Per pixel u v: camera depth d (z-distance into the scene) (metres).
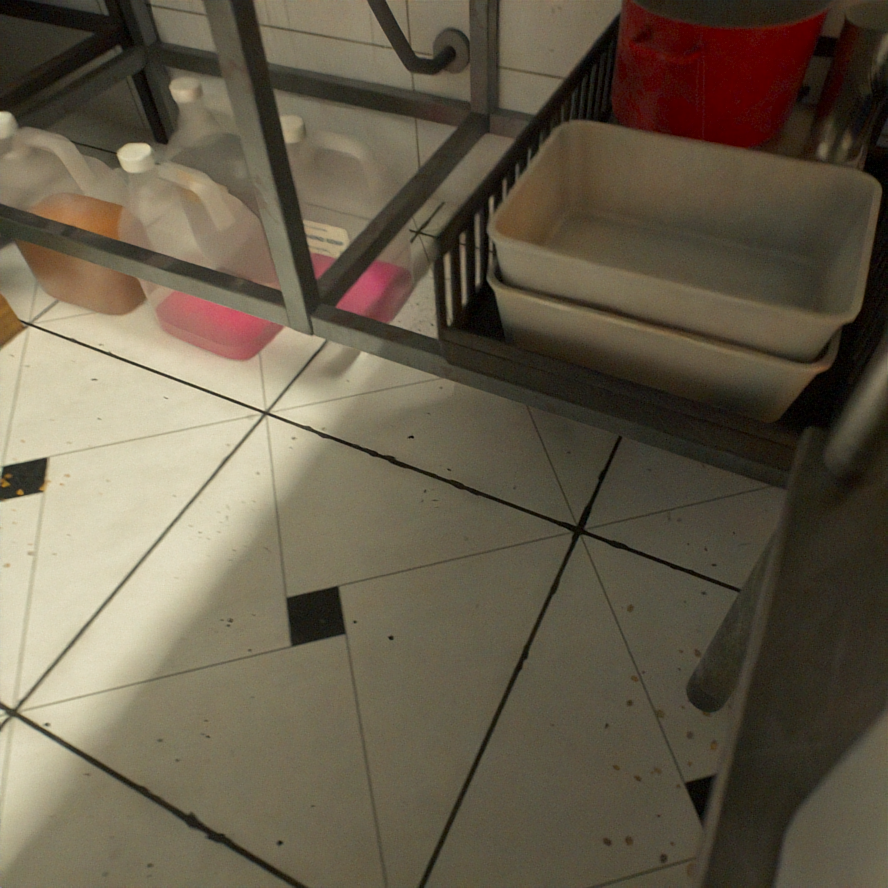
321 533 0.874
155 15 1.293
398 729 0.726
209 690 0.758
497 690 0.746
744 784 0.327
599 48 0.877
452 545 0.856
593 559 0.837
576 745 0.709
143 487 0.928
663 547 0.843
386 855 0.656
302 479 0.926
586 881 0.637
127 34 1.307
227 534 0.878
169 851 0.665
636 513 0.874
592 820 0.667
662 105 0.771
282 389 1.027
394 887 0.640
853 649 0.364
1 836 0.679
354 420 0.985
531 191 0.710
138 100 1.465
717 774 0.341
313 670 0.767
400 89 1.153
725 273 0.735
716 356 0.628
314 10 1.147
